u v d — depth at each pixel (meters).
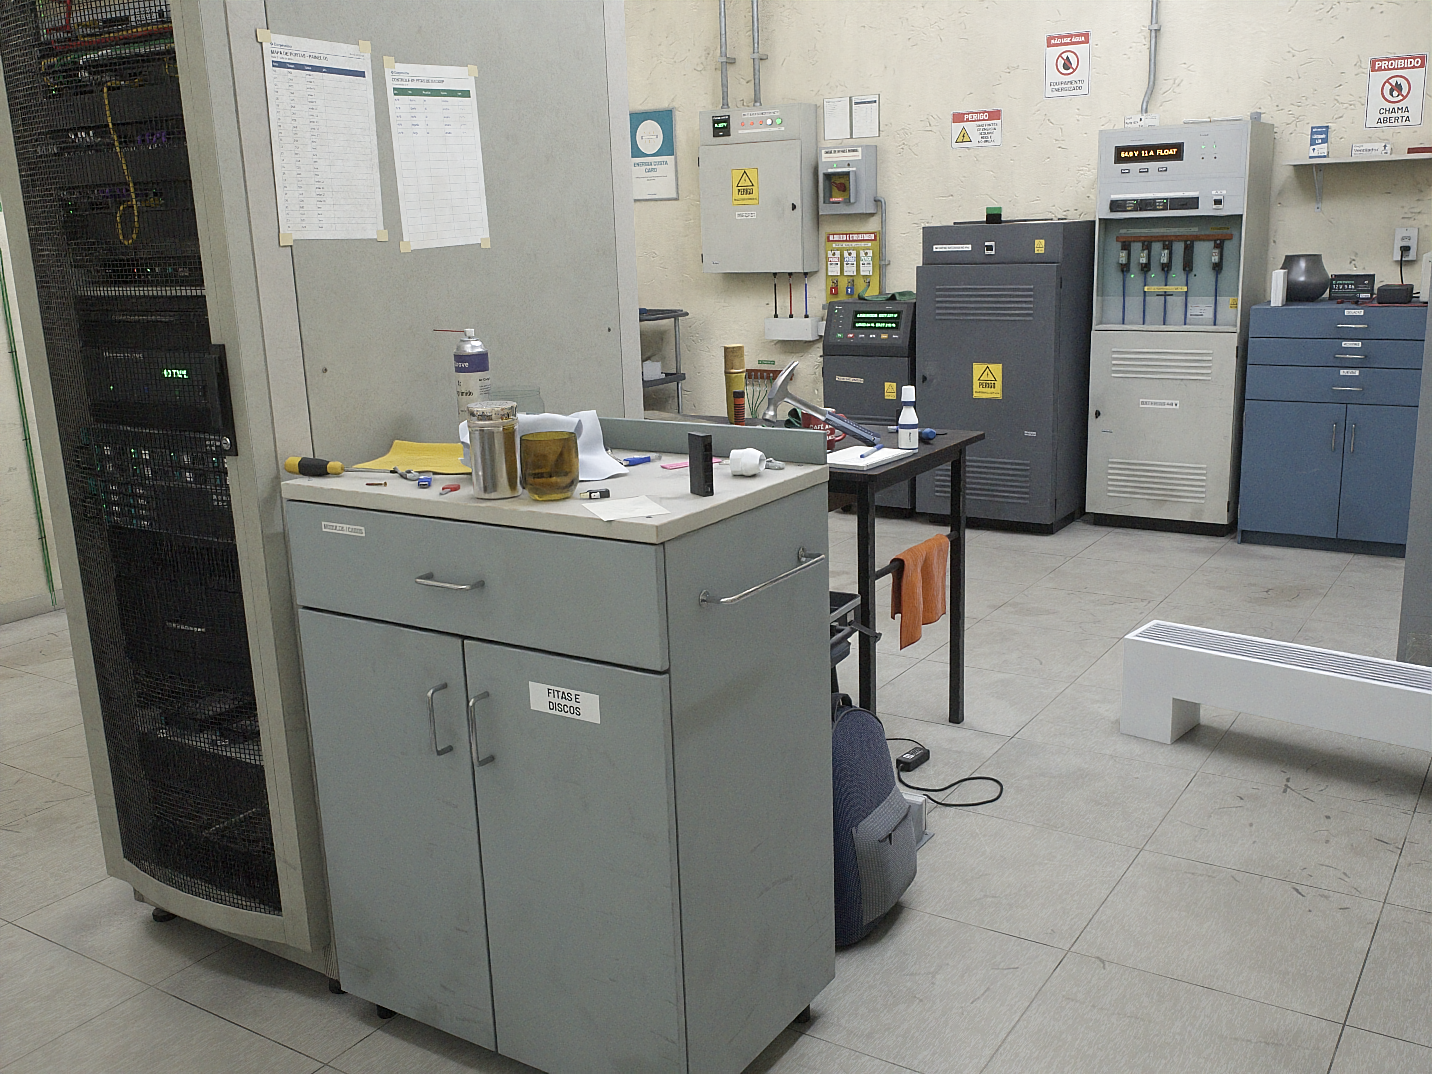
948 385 5.415
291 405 2.091
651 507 1.746
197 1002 2.321
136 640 2.444
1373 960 2.323
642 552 1.675
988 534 5.450
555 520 1.740
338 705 2.066
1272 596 4.465
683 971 1.820
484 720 1.896
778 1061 2.103
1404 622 3.289
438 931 2.054
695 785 1.794
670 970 1.806
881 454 2.984
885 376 5.595
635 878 1.804
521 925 1.949
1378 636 4.023
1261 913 2.488
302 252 2.077
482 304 2.421
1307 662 3.079
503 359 2.482
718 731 1.829
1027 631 4.188
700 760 1.798
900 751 3.293
